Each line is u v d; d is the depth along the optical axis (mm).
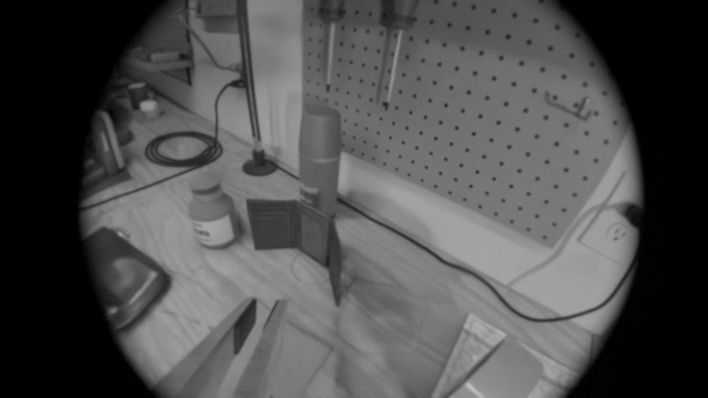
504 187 341
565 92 252
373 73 388
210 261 381
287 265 399
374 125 429
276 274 382
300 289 367
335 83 440
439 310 368
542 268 374
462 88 321
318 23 406
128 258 317
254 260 397
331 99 461
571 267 344
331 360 291
